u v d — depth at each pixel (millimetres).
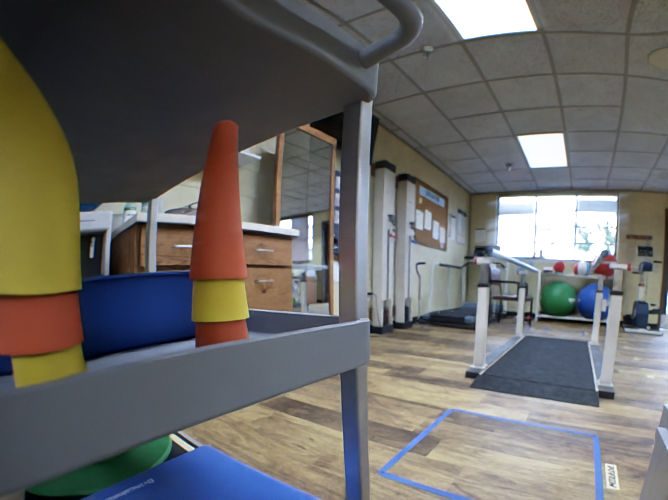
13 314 130
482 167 4678
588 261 5504
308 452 1094
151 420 175
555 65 2016
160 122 297
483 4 1375
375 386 1846
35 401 101
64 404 115
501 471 1022
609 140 3242
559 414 1498
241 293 315
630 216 5045
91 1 150
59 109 227
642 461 1052
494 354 2581
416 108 2964
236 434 1178
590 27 1400
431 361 2476
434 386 1881
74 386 122
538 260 5892
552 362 2382
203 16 152
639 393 1805
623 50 1552
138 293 336
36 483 103
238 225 302
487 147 3908
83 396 128
